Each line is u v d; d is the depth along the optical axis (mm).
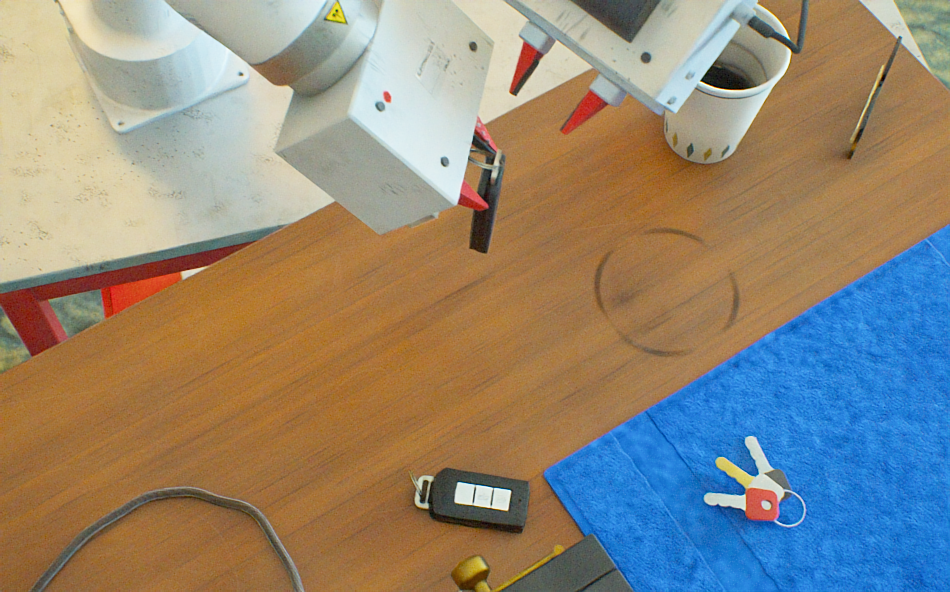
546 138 1050
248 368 949
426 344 962
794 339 966
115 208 1120
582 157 1042
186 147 1151
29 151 1145
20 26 1209
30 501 899
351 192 755
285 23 694
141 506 899
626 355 961
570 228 1011
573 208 1019
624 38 766
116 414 930
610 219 1016
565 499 904
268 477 911
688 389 945
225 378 945
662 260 999
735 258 1002
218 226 1114
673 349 964
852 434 932
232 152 1149
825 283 993
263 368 950
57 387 939
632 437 927
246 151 1150
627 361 959
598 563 793
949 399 946
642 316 977
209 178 1136
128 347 955
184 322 966
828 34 1106
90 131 1156
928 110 1071
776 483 908
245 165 1143
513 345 963
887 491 912
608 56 772
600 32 774
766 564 886
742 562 886
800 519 897
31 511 896
